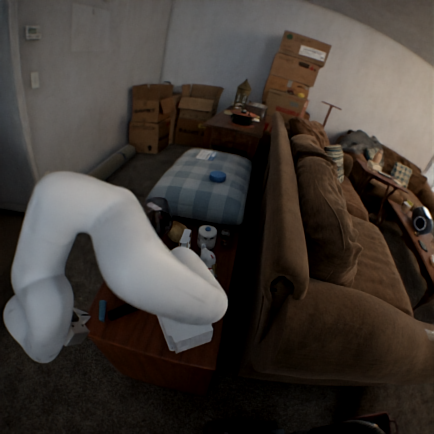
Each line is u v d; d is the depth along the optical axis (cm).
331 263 59.6
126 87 168.8
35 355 22.3
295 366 54.7
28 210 16.5
